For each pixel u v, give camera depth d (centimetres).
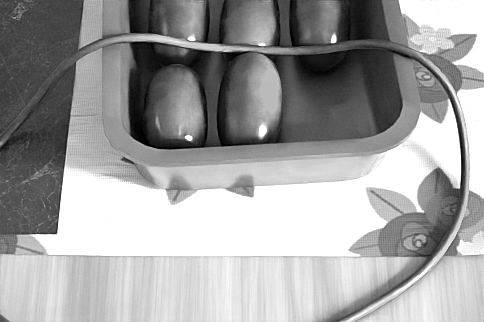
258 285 84.1
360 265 85.0
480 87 94.2
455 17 98.9
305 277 84.4
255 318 82.5
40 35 98.2
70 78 95.4
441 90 94.4
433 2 100.2
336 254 85.4
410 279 83.5
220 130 88.2
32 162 90.4
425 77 95.3
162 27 92.8
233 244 86.0
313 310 82.8
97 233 86.6
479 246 85.5
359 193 88.6
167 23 92.7
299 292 83.7
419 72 95.7
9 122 92.7
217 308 83.0
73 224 87.1
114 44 89.2
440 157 90.5
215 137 91.2
